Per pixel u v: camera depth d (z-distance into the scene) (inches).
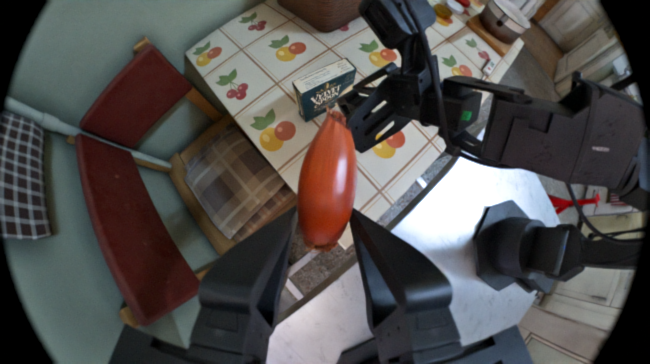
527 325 15.51
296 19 16.06
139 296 8.41
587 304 18.35
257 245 2.91
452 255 12.56
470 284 12.08
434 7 16.35
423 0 3.94
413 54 4.99
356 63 14.95
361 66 14.90
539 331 13.07
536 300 35.85
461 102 4.65
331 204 3.79
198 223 23.87
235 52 15.28
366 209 12.73
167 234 15.05
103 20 7.19
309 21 15.20
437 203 13.30
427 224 13.02
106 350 4.79
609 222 24.09
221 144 23.93
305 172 4.05
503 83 49.49
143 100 14.47
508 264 10.24
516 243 9.85
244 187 22.89
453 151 5.44
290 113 14.03
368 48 15.31
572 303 23.50
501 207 12.85
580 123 2.09
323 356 11.20
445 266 12.42
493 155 4.21
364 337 11.49
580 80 1.98
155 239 13.24
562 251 7.15
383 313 3.14
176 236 18.83
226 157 23.46
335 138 3.95
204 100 21.95
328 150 3.88
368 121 6.62
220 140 24.17
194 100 20.72
